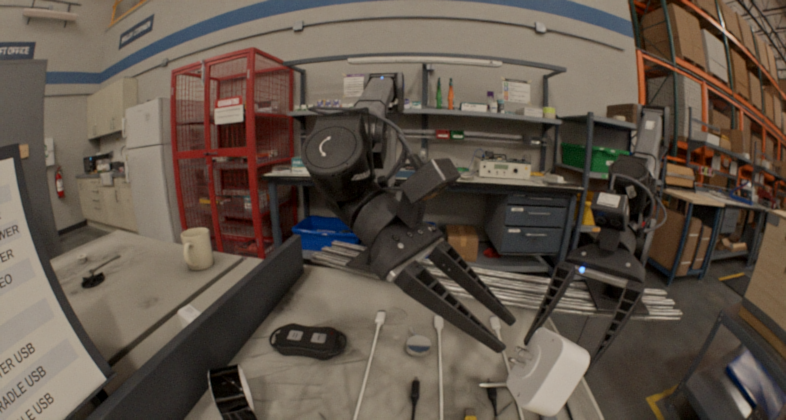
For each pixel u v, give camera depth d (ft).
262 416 0.859
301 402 0.965
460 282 0.910
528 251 6.111
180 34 8.419
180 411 0.725
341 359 1.250
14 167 0.404
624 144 6.900
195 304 1.562
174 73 6.275
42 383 0.255
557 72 5.989
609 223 0.775
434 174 0.756
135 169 7.304
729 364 1.289
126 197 8.415
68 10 5.640
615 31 5.953
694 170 5.487
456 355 1.261
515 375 0.746
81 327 0.523
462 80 7.497
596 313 1.371
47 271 0.473
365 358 1.263
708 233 4.620
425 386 1.074
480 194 8.230
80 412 0.472
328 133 0.828
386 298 1.813
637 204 0.800
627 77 6.295
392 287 1.953
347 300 1.782
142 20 8.480
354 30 7.598
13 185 0.391
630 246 0.789
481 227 8.470
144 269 1.893
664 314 1.101
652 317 1.156
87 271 1.625
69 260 1.708
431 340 1.390
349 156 0.777
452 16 6.941
